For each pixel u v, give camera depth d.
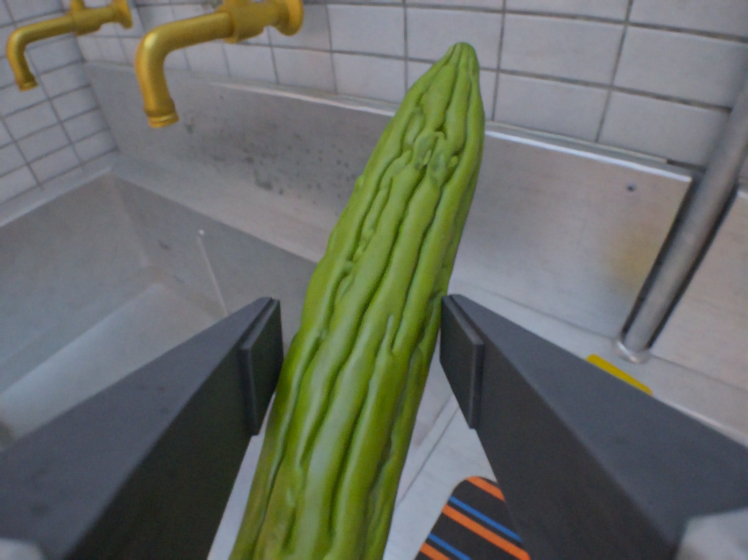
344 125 0.489
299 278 0.627
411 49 0.408
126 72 0.703
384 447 0.085
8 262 0.742
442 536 0.308
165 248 0.887
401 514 0.329
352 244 0.103
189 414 0.052
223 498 0.063
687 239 0.326
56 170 0.848
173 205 0.746
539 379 0.057
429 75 0.127
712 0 0.255
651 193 0.335
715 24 0.262
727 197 0.319
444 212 0.108
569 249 0.412
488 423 0.075
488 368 0.075
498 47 0.360
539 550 0.052
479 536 0.306
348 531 0.074
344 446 0.080
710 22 0.263
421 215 0.105
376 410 0.084
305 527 0.072
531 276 0.460
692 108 0.300
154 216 0.829
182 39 0.330
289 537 0.073
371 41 0.428
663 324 0.399
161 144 0.777
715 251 0.329
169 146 0.763
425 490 0.342
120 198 0.882
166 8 0.578
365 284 0.095
